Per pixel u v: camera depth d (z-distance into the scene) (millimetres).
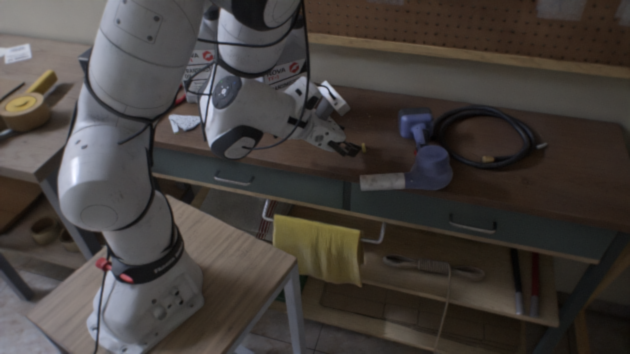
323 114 959
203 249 955
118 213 579
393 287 1325
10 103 1162
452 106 1247
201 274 901
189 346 797
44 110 1171
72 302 869
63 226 1662
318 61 1310
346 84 1335
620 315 1656
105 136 610
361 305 1605
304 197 1178
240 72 744
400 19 1133
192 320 834
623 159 1068
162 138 1175
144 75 538
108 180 563
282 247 1217
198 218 1020
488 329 1525
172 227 770
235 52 703
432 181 955
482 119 1199
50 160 1085
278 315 1708
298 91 901
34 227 1616
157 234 733
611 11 986
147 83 546
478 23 1085
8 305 1770
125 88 544
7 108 1145
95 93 557
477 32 1100
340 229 1141
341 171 1064
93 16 1435
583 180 1020
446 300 1293
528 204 971
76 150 590
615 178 1022
